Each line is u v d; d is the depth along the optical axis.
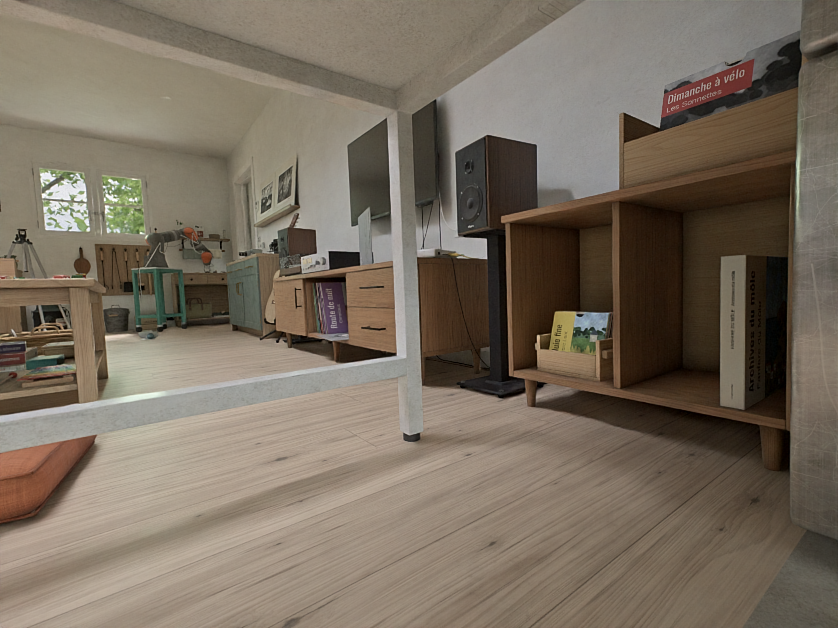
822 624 0.466
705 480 0.796
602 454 0.930
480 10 0.714
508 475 0.842
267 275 3.680
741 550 0.591
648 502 0.723
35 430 0.622
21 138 4.883
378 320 1.784
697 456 0.905
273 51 0.810
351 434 1.118
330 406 1.402
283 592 0.538
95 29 0.665
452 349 1.658
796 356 0.562
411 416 1.038
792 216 0.752
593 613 0.486
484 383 1.562
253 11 0.697
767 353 0.924
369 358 2.382
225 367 2.265
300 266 2.667
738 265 0.833
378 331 1.791
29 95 4.150
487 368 1.941
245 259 3.933
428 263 1.573
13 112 4.507
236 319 4.450
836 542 0.605
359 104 0.948
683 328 1.253
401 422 1.063
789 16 1.046
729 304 0.849
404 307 1.017
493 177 1.404
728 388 0.861
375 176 2.524
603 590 0.521
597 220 1.309
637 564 0.567
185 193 5.878
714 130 0.867
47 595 0.555
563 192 1.584
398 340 1.049
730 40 1.142
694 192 0.951
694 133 0.896
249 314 3.977
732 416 0.845
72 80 3.887
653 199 1.011
